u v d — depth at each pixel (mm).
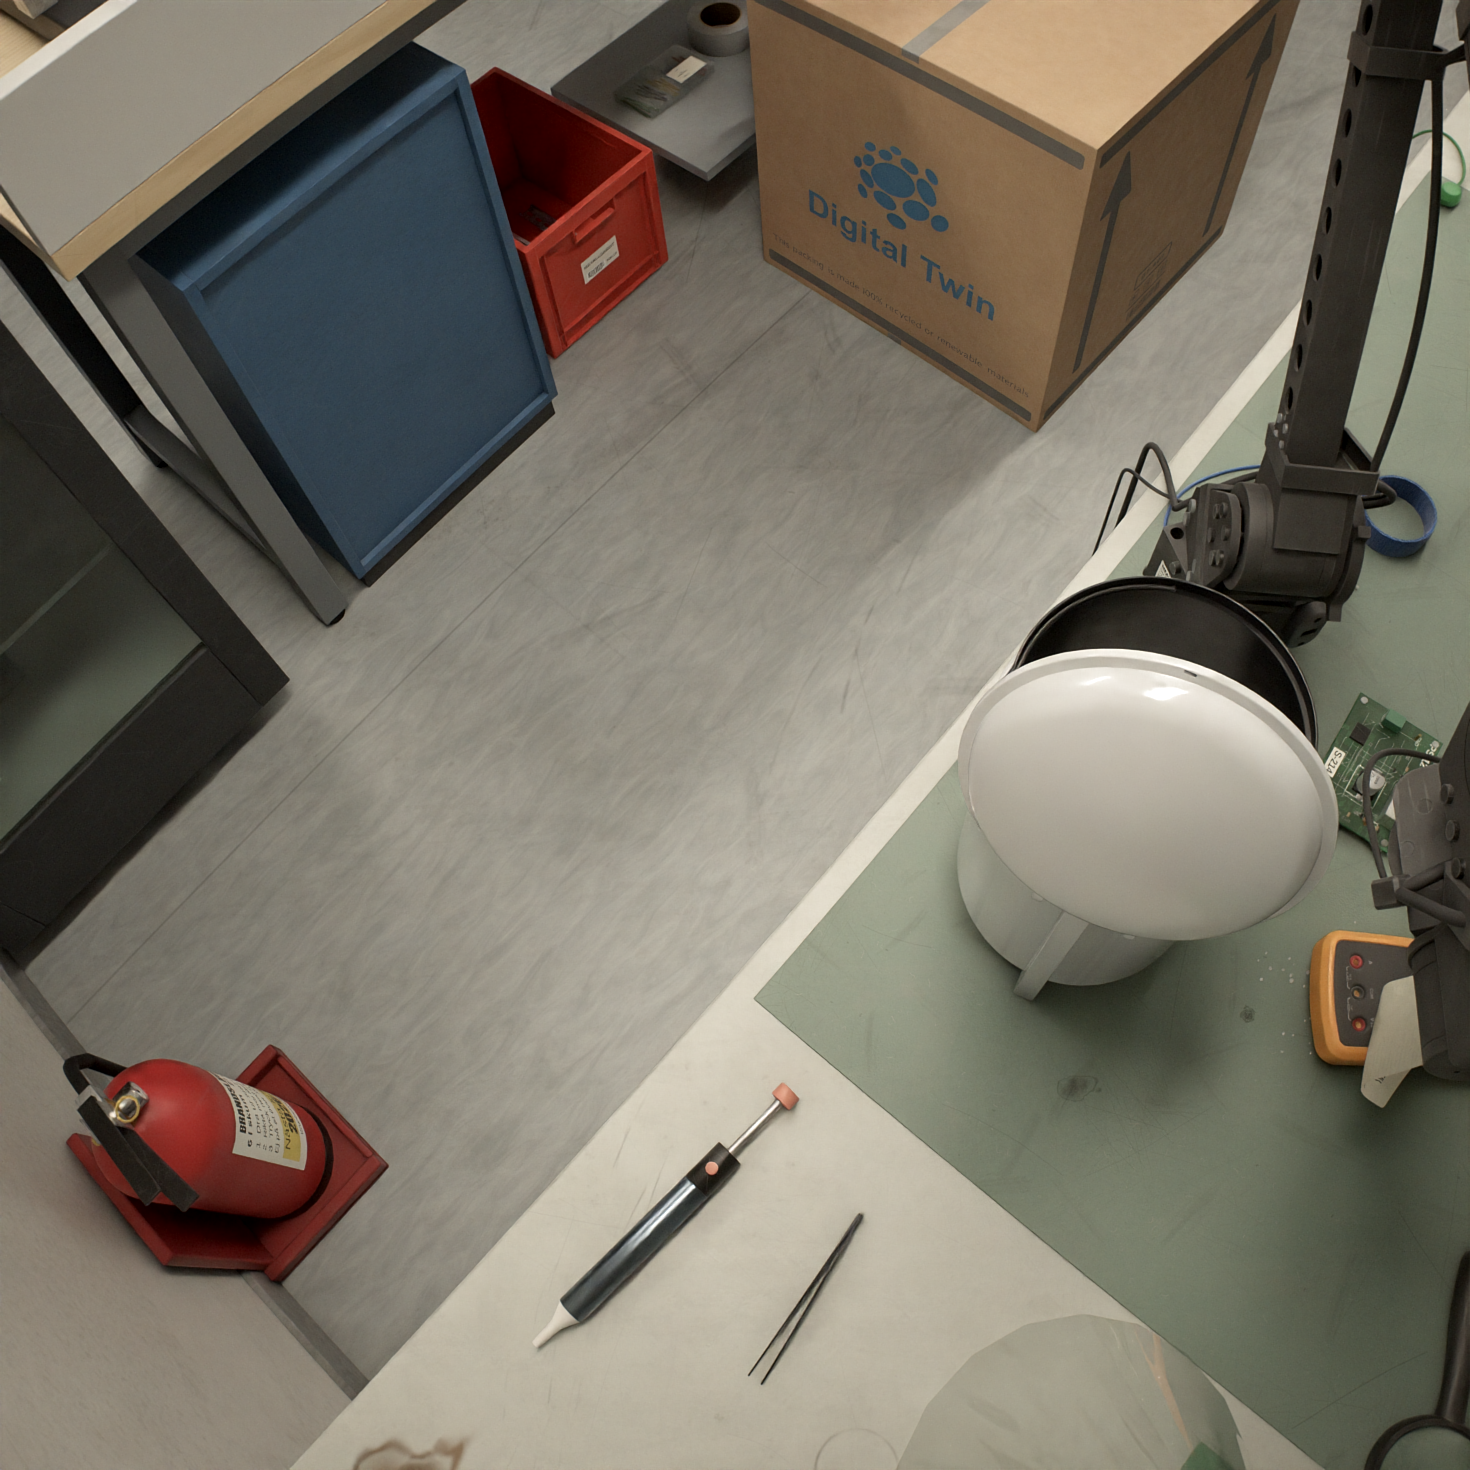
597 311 2244
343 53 1323
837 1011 828
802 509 2058
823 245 2127
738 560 2026
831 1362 737
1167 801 502
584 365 2218
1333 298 672
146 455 2148
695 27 2256
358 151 1478
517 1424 733
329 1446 732
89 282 1293
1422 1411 691
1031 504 2032
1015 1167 776
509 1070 1713
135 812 1794
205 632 1695
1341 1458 685
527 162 2362
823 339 2204
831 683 1924
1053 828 541
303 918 1826
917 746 1871
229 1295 1453
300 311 1582
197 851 1882
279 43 1252
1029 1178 773
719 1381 737
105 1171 1300
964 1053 809
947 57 1633
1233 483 916
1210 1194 758
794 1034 825
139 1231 1343
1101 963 741
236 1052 1747
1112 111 1569
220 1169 1350
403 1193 1651
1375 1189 749
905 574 1994
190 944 1820
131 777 1742
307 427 1723
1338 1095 776
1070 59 1618
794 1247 768
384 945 1801
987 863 726
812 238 2134
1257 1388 707
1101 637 694
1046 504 2030
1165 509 969
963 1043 812
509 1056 1721
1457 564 931
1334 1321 719
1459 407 993
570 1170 798
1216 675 485
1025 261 1797
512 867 1837
